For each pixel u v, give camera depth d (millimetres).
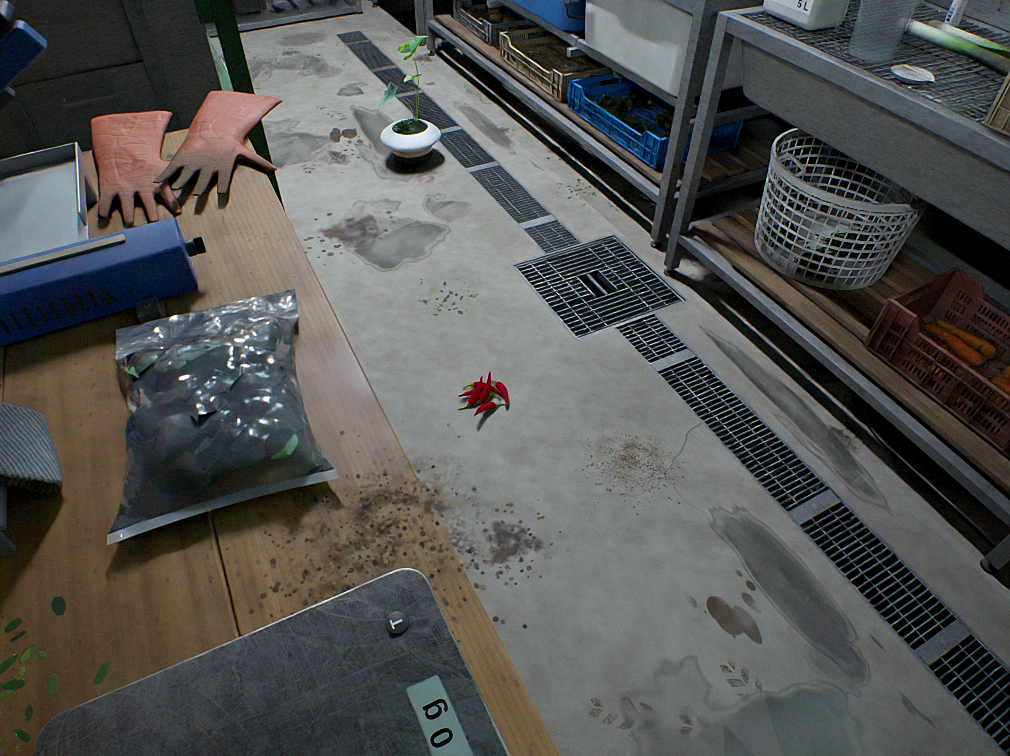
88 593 518
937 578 1463
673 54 1998
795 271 1906
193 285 782
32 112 1490
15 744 436
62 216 799
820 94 1524
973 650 1366
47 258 717
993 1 1630
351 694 439
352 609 482
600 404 1838
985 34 1605
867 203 1654
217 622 503
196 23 1541
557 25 2527
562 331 2051
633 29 2124
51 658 480
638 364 1950
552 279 2244
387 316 2098
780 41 1517
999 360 1670
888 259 1836
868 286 1908
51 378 688
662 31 2002
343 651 460
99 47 1478
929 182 1367
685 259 2325
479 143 2941
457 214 2522
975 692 1391
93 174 1001
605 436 1757
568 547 1524
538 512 1590
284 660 455
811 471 1678
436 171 2758
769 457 1799
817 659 1336
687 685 1303
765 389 1880
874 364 1676
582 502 1611
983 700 1376
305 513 574
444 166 2789
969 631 1374
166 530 560
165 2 1479
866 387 1643
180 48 1563
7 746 435
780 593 1441
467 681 446
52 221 791
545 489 1637
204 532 559
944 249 2068
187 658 483
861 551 1588
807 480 1687
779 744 1222
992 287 1964
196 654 485
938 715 1252
